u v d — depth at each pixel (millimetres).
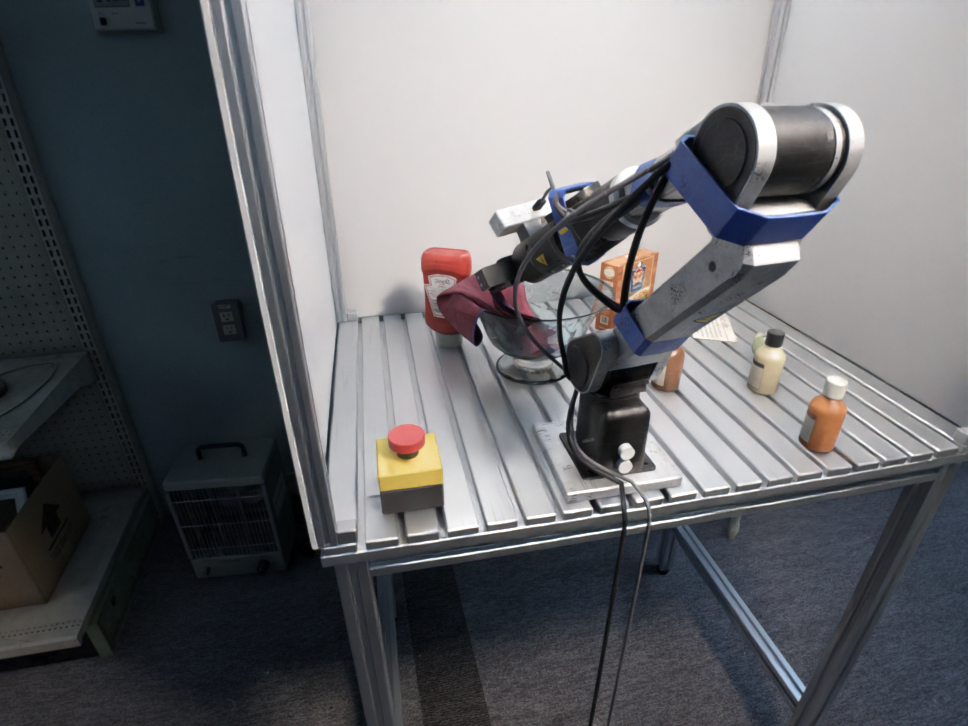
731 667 1316
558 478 620
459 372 867
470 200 1005
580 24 903
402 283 1054
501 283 688
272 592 1524
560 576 1572
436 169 968
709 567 1323
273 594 1518
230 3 329
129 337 1514
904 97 751
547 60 920
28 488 1394
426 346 951
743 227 355
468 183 990
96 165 1305
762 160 324
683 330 480
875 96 796
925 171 734
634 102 981
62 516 1403
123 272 1433
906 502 767
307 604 1489
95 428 1559
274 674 1309
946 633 1379
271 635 1403
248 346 1609
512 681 1294
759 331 1000
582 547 1669
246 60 341
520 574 1580
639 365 572
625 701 1248
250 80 347
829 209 362
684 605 1479
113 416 1560
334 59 857
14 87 1177
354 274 1027
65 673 1299
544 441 677
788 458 666
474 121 943
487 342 964
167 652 1356
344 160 930
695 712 1222
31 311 1373
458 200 1001
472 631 1415
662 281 1167
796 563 1600
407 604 1490
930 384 760
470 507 595
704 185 361
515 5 872
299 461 491
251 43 348
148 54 1229
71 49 1188
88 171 1307
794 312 1011
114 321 1485
